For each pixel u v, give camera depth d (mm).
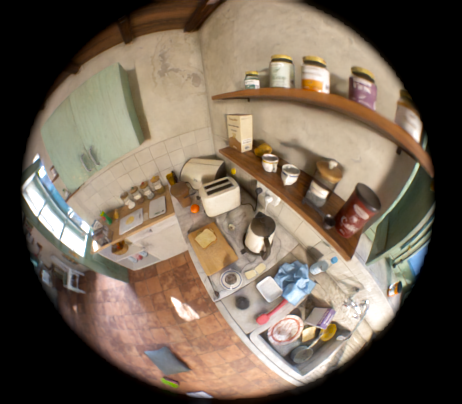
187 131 955
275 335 294
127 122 447
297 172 355
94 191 675
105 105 287
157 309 818
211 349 470
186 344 494
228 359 347
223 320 787
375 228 231
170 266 1298
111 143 450
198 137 1039
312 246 506
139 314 687
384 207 136
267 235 458
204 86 743
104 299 627
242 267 553
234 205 815
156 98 624
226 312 377
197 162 1040
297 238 610
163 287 1068
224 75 501
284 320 358
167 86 600
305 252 550
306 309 384
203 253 611
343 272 310
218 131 961
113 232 729
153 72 451
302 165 425
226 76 495
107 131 391
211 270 537
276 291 426
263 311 360
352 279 248
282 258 559
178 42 324
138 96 527
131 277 1090
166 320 723
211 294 452
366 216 135
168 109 741
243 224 752
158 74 486
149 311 768
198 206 847
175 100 718
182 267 1296
